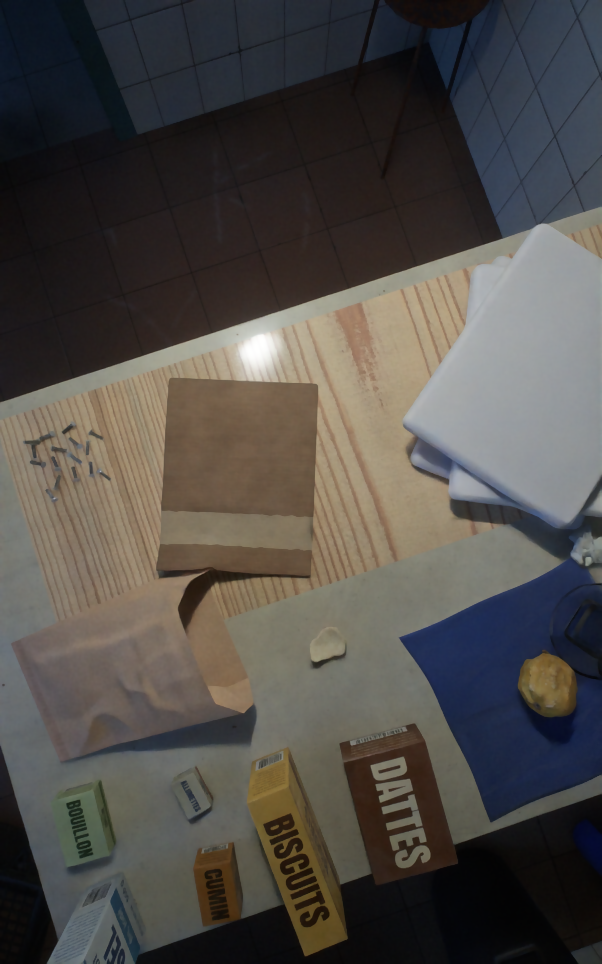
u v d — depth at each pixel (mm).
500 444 485
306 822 472
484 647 539
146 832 529
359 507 548
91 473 544
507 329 492
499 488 492
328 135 1357
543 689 483
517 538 546
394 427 553
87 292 1332
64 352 1322
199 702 477
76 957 430
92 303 1330
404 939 1234
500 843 1247
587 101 938
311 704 536
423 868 488
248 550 539
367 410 554
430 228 1341
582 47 910
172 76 1221
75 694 510
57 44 1374
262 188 1348
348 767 494
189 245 1339
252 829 529
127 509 548
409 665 539
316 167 1351
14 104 1363
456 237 1339
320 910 452
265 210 1345
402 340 559
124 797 531
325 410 554
